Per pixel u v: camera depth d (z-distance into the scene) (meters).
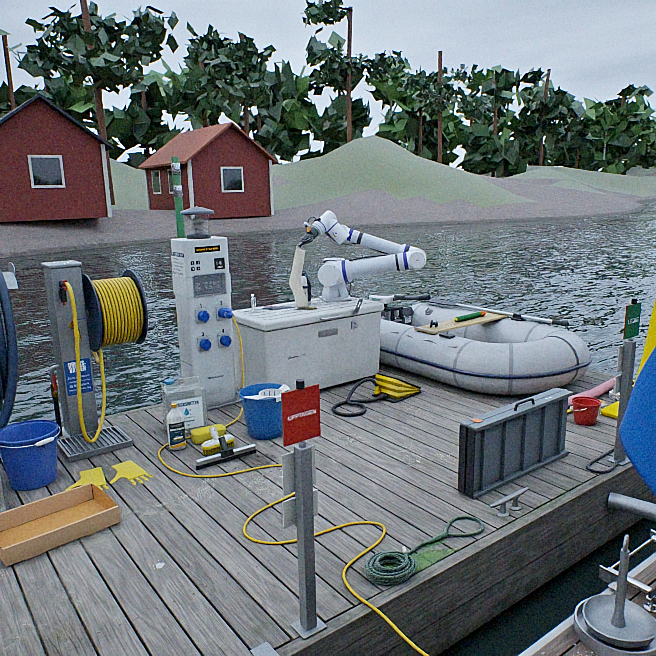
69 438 3.364
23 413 5.159
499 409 2.804
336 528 2.462
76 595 2.097
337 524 2.502
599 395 3.886
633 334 2.870
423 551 2.300
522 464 2.879
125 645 1.858
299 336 3.914
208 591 2.101
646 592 1.998
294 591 2.090
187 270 3.635
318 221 4.103
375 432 3.435
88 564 2.271
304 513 1.801
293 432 1.745
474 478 2.686
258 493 2.777
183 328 3.792
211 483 2.883
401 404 3.872
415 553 2.290
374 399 3.908
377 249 4.258
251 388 3.514
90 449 3.213
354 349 4.222
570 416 3.602
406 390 3.962
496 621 2.563
